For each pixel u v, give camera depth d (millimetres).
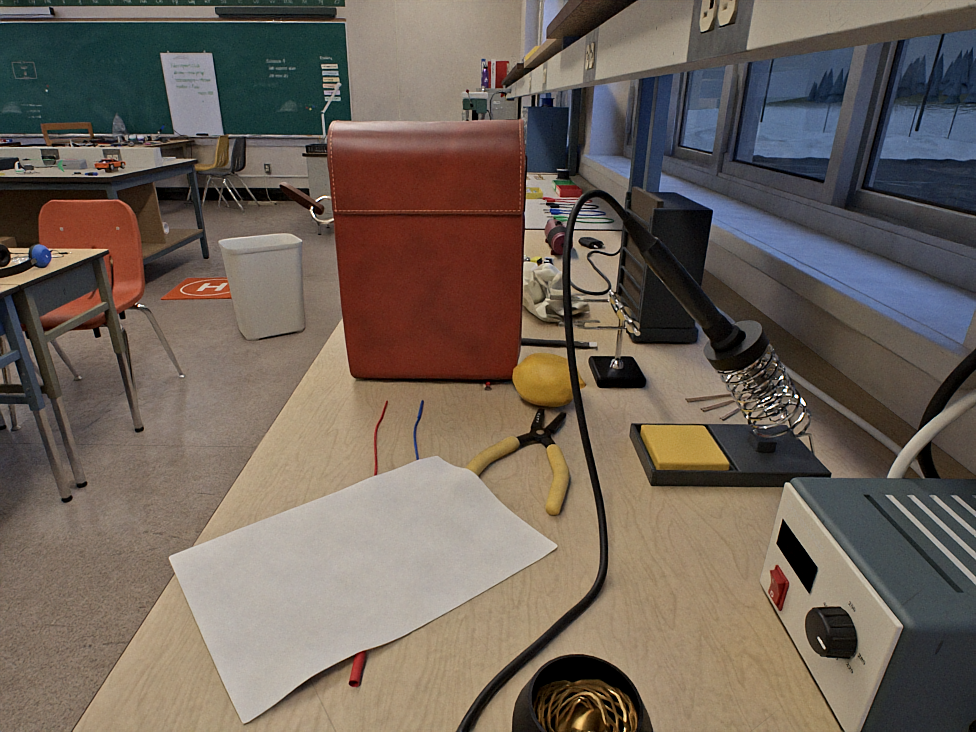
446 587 371
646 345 749
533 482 476
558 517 436
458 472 472
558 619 343
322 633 335
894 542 289
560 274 842
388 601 359
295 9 6761
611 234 1383
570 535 418
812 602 310
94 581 1601
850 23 260
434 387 632
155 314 3601
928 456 344
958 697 259
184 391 2655
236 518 431
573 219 396
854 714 273
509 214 568
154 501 1925
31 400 1766
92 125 7351
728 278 1000
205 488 1994
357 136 554
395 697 302
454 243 580
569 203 1805
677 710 297
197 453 2191
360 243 584
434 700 301
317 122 7329
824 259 785
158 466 2110
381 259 589
